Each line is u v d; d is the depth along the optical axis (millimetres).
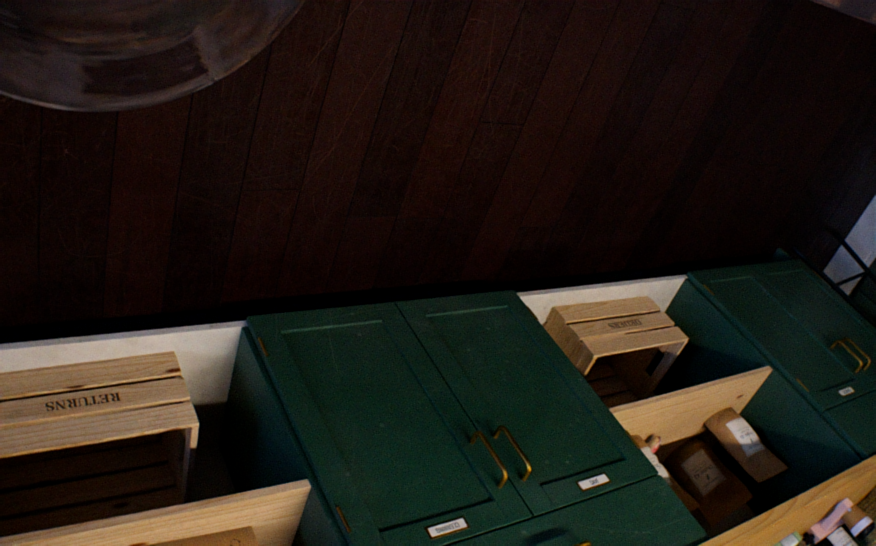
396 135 1560
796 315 2352
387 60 1428
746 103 2082
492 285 2055
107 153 1266
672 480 1809
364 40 1374
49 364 1361
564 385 1711
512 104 1658
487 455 1455
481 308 1834
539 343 1796
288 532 1364
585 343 1972
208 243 1505
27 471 1465
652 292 2295
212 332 1519
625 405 1749
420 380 1565
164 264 1484
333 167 1535
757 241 2673
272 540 1356
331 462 1321
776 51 1993
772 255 2815
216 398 1655
